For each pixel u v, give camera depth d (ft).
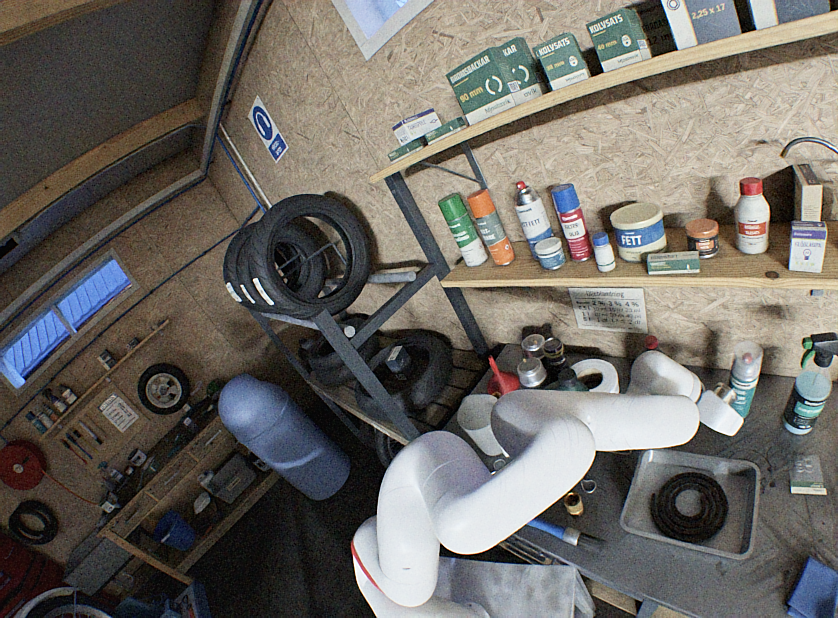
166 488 5.602
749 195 1.108
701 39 0.779
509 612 1.675
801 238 0.899
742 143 1.196
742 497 1.318
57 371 5.272
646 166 1.705
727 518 1.290
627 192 1.908
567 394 1.263
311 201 3.363
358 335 3.028
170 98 4.485
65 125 2.906
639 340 2.593
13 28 1.068
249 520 7.086
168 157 6.807
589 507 1.910
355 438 8.200
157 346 7.051
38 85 1.969
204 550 6.023
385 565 1.141
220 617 4.678
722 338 1.973
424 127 2.135
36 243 4.742
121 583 5.489
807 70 0.738
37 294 4.907
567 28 1.431
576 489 2.075
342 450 8.014
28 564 3.735
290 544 5.965
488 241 2.505
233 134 5.069
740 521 1.224
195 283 7.666
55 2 1.221
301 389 9.831
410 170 3.120
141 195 6.497
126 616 2.441
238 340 8.521
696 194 1.576
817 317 1.308
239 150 5.332
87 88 2.676
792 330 1.492
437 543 1.149
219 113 4.793
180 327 7.449
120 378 6.389
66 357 5.443
